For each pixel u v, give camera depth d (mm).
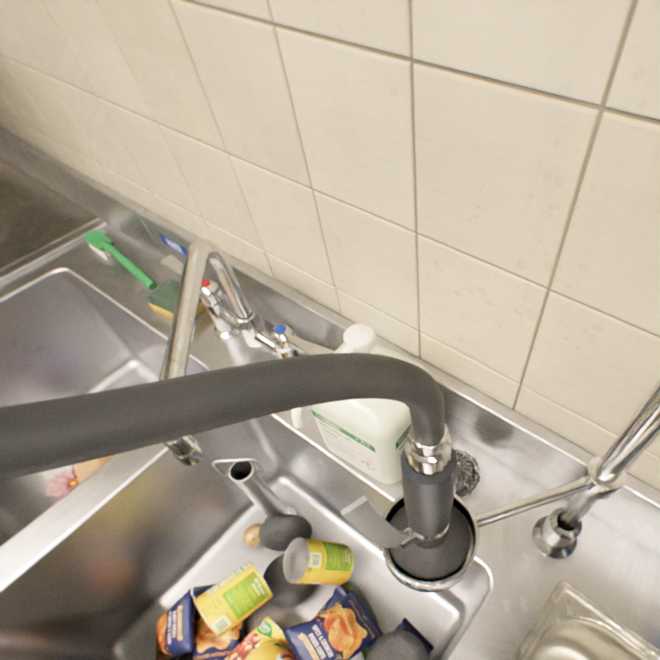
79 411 103
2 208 1041
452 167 370
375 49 341
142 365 1147
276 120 460
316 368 138
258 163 532
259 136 495
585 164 305
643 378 402
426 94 338
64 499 628
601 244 337
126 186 840
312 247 591
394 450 538
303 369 136
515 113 308
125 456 664
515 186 347
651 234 309
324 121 421
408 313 562
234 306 674
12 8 633
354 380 147
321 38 363
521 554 566
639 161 282
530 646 420
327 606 751
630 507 521
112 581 709
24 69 753
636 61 248
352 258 552
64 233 979
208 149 579
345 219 506
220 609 699
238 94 468
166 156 662
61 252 953
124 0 476
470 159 354
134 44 519
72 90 698
